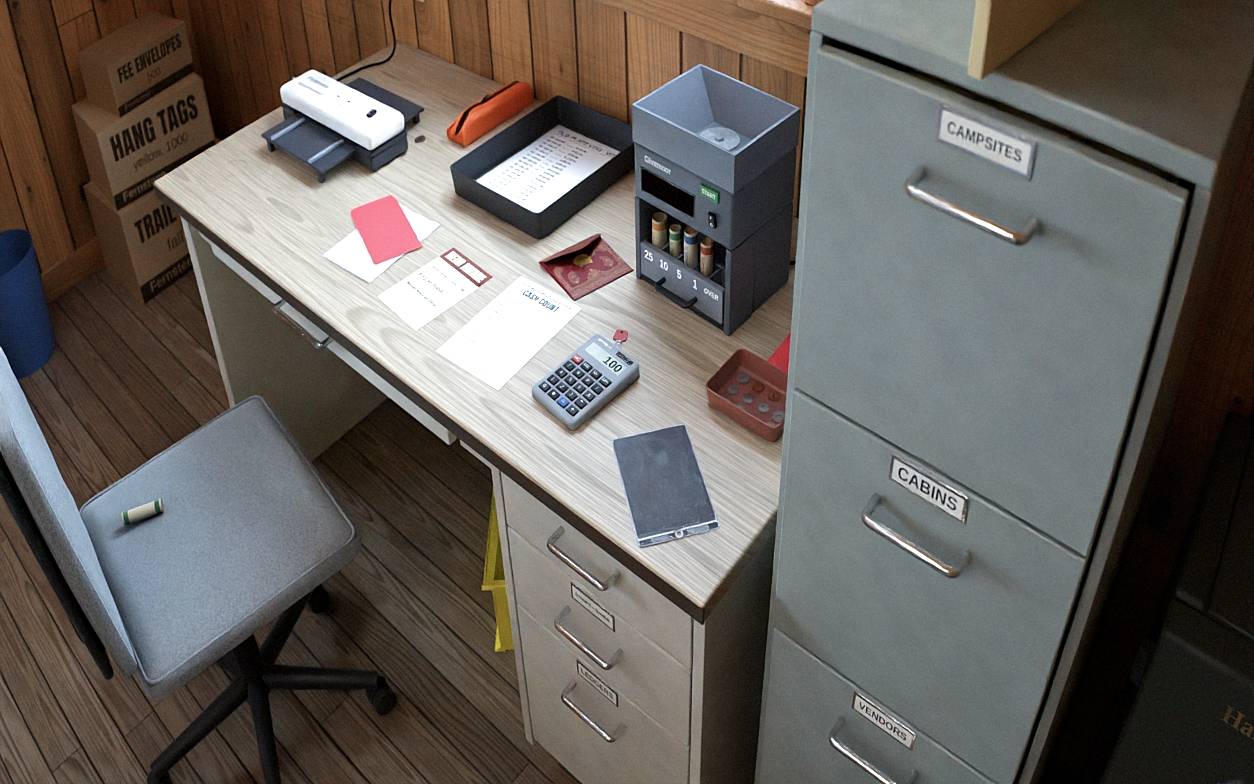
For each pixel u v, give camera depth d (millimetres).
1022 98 759
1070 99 734
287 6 2706
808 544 1128
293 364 2356
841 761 1251
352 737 1946
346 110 1958
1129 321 749
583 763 1686
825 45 864
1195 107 728
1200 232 695
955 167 808
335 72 2664
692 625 1281
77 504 2413
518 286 1641
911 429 955
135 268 2955
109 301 3043
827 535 1100
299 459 1802
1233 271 1248
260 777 1881
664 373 1477
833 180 902
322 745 1933
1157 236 705
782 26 1603
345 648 2099
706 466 1340
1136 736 1152
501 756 1912
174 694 2015
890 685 1126
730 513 1280
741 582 1313
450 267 1687
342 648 2099
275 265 1718
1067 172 738
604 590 1330
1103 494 827
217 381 2739
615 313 1582
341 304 1628
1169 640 1066
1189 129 702
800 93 1652
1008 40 768
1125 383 772
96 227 3070
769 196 1484
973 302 848
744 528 1261
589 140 1965
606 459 1356
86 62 2796
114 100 2777
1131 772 1178
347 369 2508
